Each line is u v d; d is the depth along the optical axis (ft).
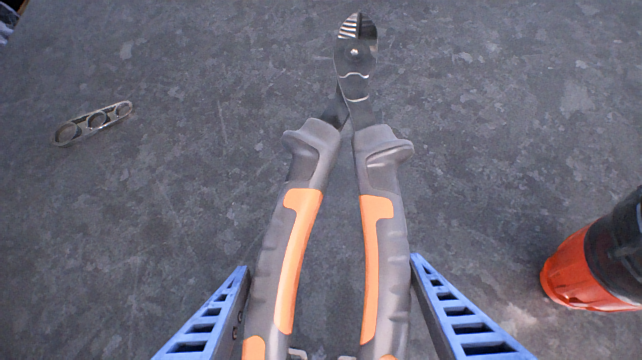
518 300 0.856
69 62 1.499
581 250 0.652
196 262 1.006
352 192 1.046
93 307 0.981
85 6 1.683
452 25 1.312
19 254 1.090
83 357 0.921
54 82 1.451
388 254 0.448
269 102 1.248
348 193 1.046
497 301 0.861
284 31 1.411
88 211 1.132
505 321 0.838
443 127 1.111
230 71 1.345
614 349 0.782
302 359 0.437
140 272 1.012
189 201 1.102
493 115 1.108
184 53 1.427
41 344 0.950
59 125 1.301
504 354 0.313
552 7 1.294
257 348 0.426
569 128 1.054
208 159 1.167
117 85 1.391
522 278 0.878
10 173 1.250
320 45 1.349
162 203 1.111
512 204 0.968
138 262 1.028
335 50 0.569
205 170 1.148
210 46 1.426
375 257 0.450
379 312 0.427
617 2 1.267
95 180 1.186
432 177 1.036
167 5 1.596
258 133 1.191
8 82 1.493
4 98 1.447
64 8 1.701
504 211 0.962
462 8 1.348
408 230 0.972
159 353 0.349
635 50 1.157
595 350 0.786
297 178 0.489
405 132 1.120
